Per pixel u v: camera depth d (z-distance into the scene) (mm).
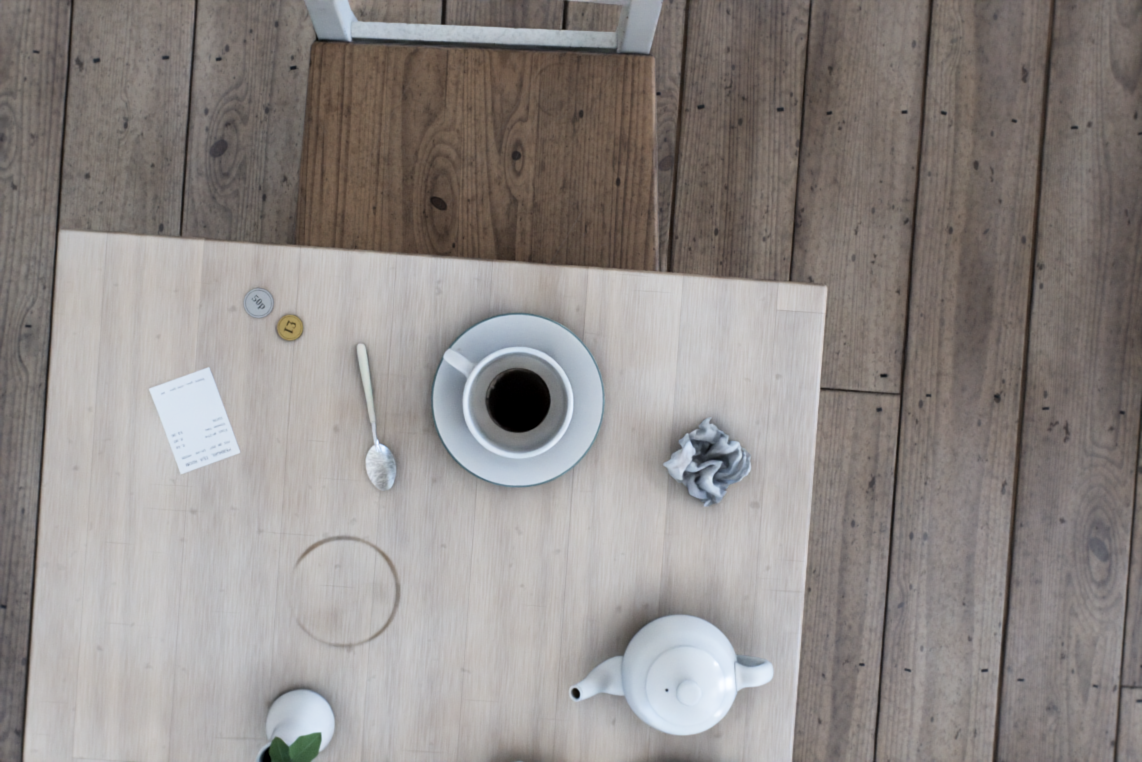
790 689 1309
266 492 1295
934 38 2055
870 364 2060
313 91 1583
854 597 2065
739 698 1308
